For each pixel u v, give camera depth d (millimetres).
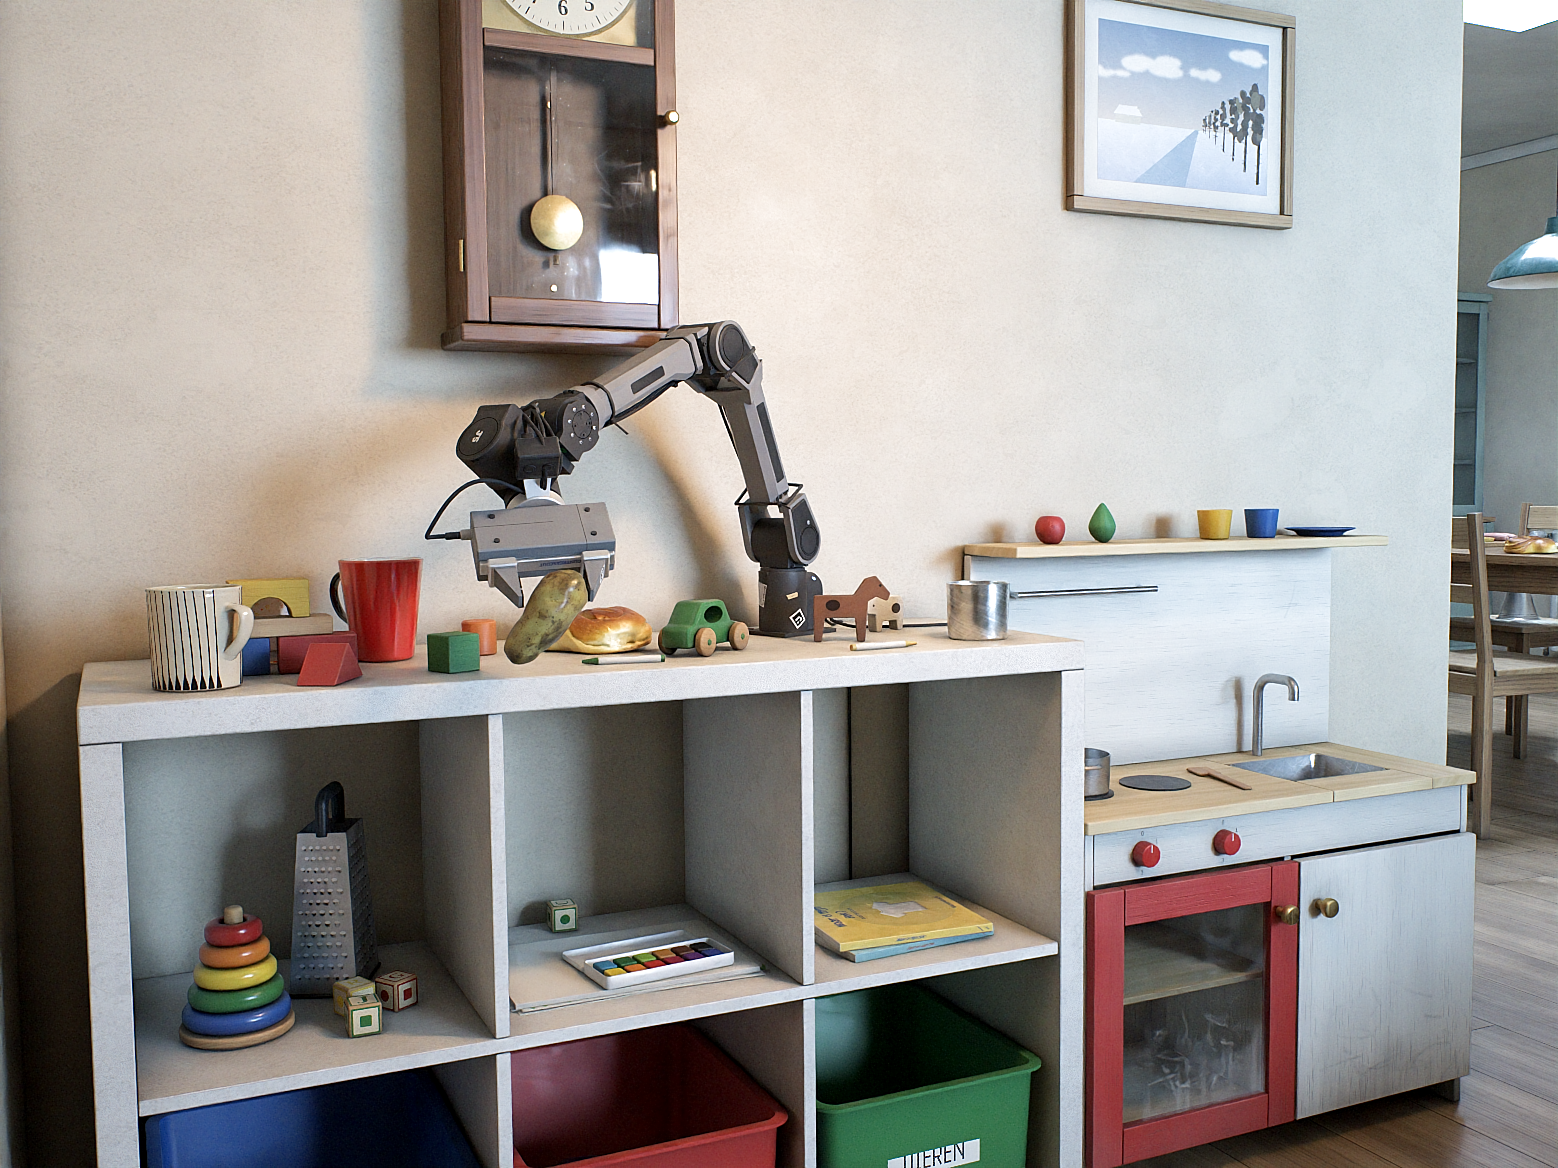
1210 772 2168
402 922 1827
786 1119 1661
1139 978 2046
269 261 1712
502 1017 1493
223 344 1696
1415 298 2519
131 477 1663
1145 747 2284
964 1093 1767
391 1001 1570
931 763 2059
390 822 1813
